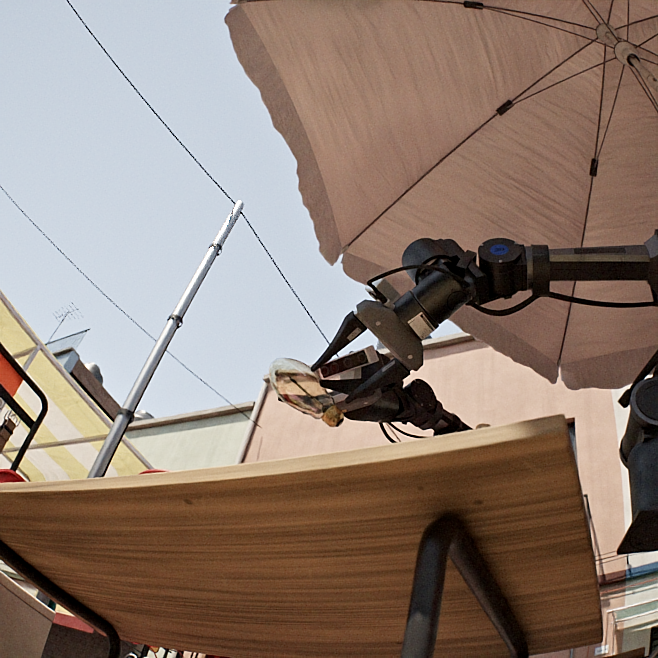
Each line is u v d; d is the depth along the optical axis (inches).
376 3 63.22
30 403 132.35
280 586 23.10
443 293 29.06
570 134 74.87
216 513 19.86
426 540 15.55
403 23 65.13
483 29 67.38
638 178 74.38
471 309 80.54
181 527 21.21
